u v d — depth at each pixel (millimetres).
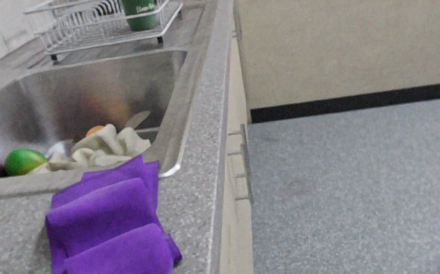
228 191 799
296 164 1940
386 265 1325
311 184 1781
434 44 2109
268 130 2295
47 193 393
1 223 361
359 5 2030
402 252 1361
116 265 263
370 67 2191
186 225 313
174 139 439
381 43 2121
